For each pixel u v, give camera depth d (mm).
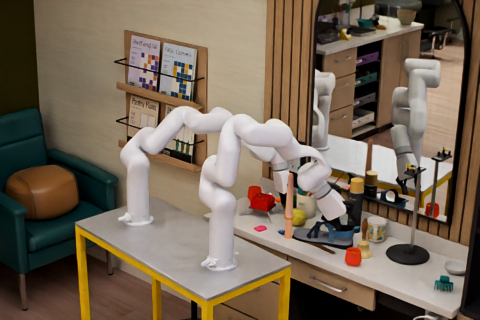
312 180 3474
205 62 4284
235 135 3346
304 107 3950
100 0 4671
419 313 3424
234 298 4084
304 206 3967
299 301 3959
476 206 3127
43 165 4946
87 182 5052
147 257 3597
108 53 4760
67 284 5097
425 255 3656
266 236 3832
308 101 3932
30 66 5193
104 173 4961
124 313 4816
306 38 3820
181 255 3616
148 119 4650
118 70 4749
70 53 4979
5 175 5060
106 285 5093
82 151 5184
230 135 3333
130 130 4754
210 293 3339
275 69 3992
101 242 3770
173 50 4383
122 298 4962
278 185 4037
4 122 4982
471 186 3501
